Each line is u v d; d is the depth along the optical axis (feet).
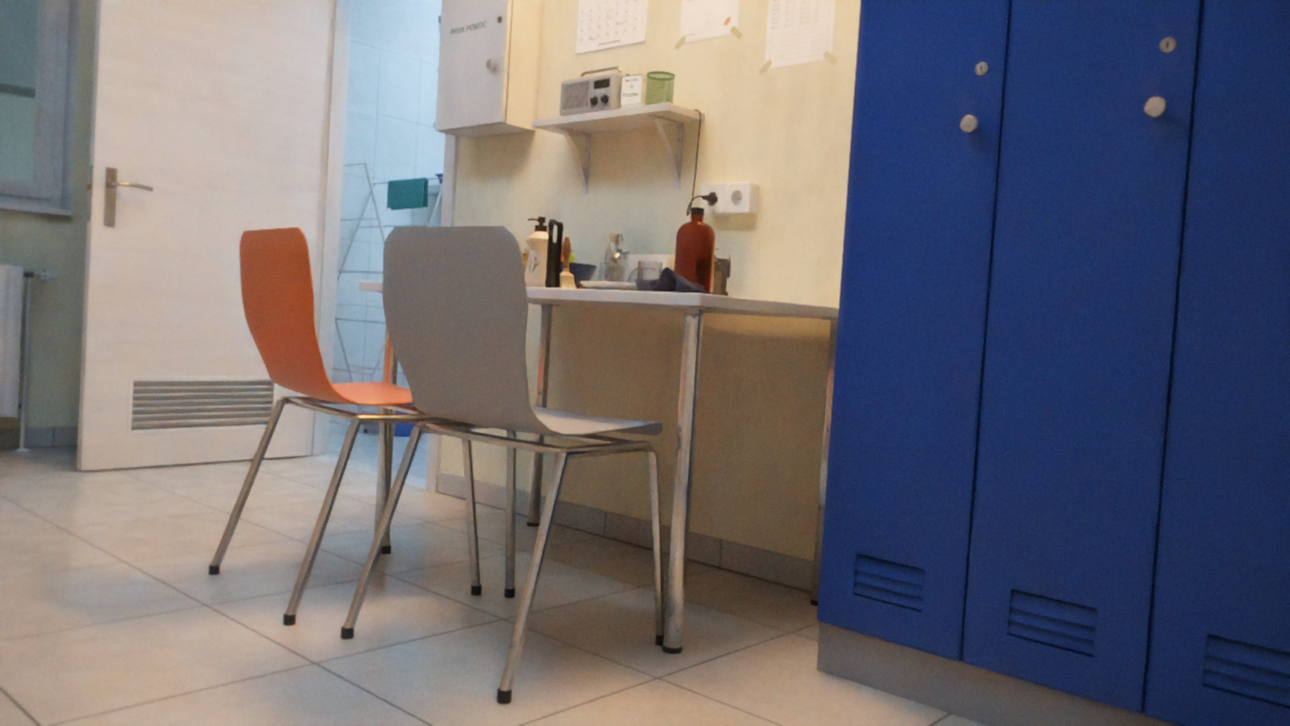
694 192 9.291
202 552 8.401
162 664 5.820
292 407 13.650
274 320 7.196
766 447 8.702
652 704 5.686
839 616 6.281
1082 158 5.331
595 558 9.069
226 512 10.011
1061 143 5.406
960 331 5.774
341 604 7.199
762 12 8.802
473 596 7.613
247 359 13.098
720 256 9.074
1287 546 4.680
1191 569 4.950
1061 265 5.396
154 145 11.990
